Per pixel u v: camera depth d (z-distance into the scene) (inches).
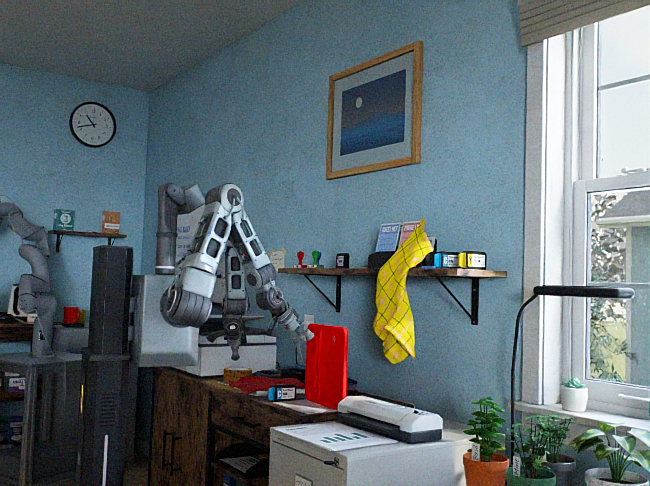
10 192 167.75
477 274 78.87
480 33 87.95
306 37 122.84
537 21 78.66
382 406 78.61
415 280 95.15
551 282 77.97
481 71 87.39
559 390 78.17
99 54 158.67
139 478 154.24
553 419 74.70
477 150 87.11
